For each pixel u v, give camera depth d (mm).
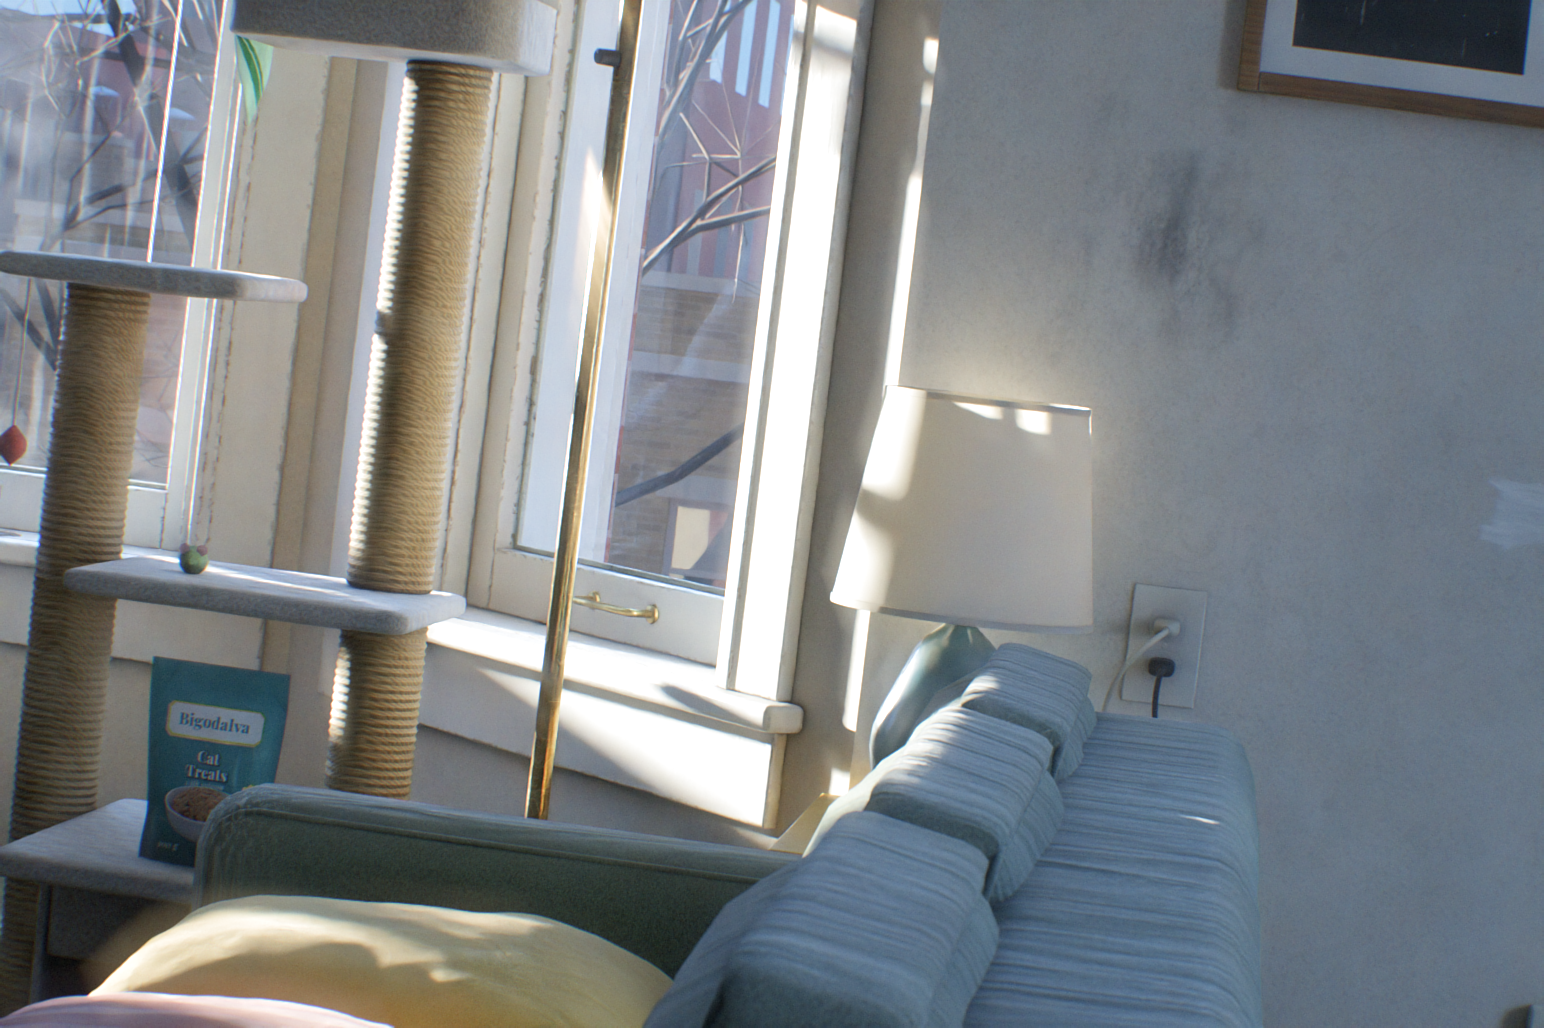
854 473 3647
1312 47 3534
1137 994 1638
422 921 2699
